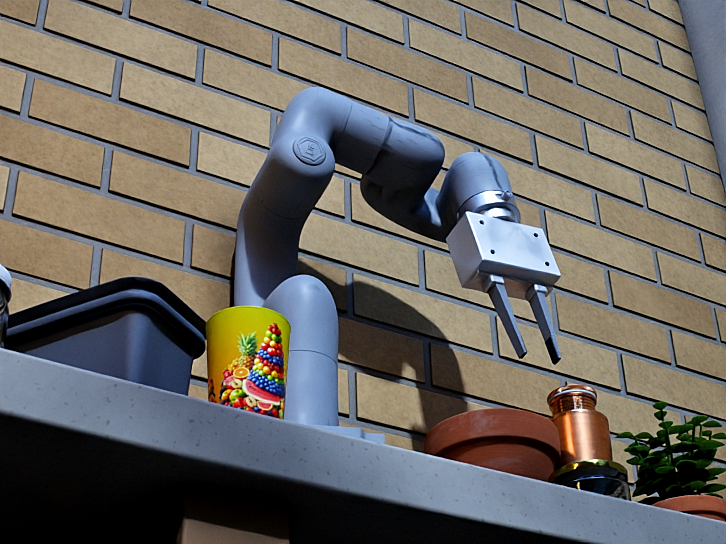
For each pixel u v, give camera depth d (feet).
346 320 5.498
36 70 5.309
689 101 7.841
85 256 4.975
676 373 6.458
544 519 3.978
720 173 7.620
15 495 3.617
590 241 6.624
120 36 5.649
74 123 5.273
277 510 3.656
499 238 5.094
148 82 5.596
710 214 7.335
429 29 6.833
